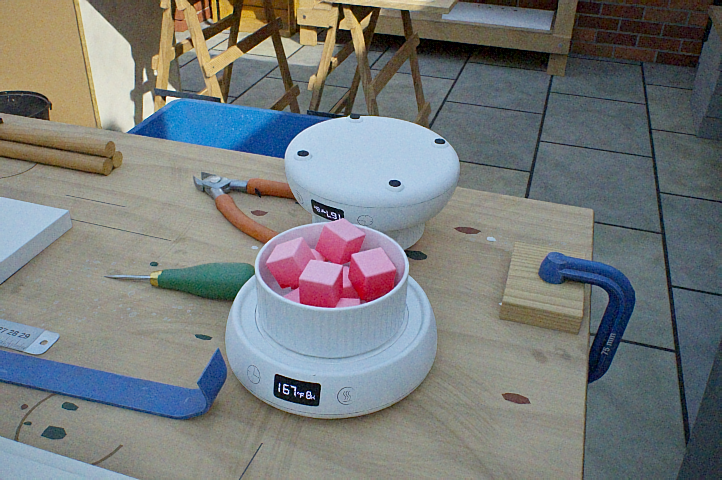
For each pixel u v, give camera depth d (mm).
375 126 623
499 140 2887
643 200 2478
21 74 2548
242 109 2205
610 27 3778
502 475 410
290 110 3110
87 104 2526
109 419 439
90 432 430
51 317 523
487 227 648
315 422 442
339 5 2005
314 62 3679
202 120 2264
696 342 1824
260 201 680
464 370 485
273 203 677
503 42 3549
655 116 3153
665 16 3665
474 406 456
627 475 1456
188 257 595
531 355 500
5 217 610
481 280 577
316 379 422
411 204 536
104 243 611
